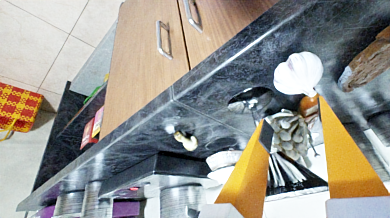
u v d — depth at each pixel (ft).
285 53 0.744
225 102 0.997
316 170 1.970
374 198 0.198
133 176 1.459
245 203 0.373
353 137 1.494
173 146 1.439
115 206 3.042
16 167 4.189
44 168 3.227
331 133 0.335
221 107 1.036
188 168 1.581
